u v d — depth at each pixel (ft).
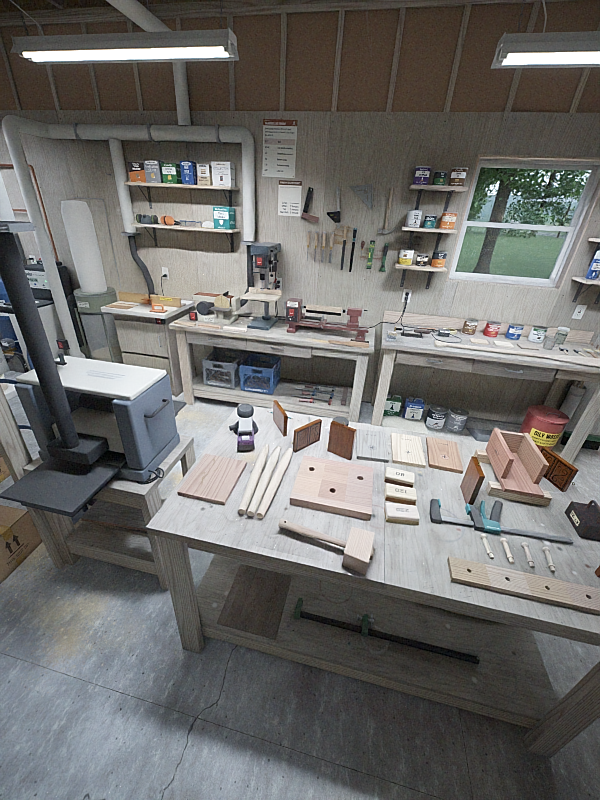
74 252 10.315
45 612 5.498
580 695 3.590
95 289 10.903
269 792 3.921
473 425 11.083
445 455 5.100
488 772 4.147
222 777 4.006
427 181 8.341
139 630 5.333
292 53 8.149
